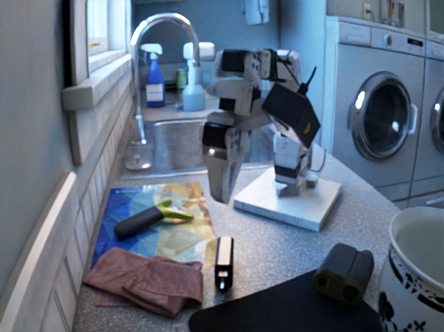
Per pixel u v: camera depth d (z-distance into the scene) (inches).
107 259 18.16
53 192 14.02
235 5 77.86
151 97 58.11
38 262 9.77
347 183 28.43
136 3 71.62
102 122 25.79
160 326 14.24
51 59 14.01
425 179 71.93
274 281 17.20
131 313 14.90
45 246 10.72
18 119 10.17
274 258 19.11
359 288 14.06
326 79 62.03
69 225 14.78
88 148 20.08
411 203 72.94
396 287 10.00
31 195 11.20
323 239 20.65
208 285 17.05
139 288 15.74
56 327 11.30
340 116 60.92
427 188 73.13
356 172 65.85
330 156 34.88
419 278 8.74
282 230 21.90
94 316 14.43
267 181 27.36
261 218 23.43
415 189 72.00
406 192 71.47
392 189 69.95
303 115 12.57
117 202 25.66
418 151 68.33
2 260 7.99
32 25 11.05
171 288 16.08
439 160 71.18
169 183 29.02
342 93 59.47
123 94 48.00
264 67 15.51
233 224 22.77
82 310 14.70
